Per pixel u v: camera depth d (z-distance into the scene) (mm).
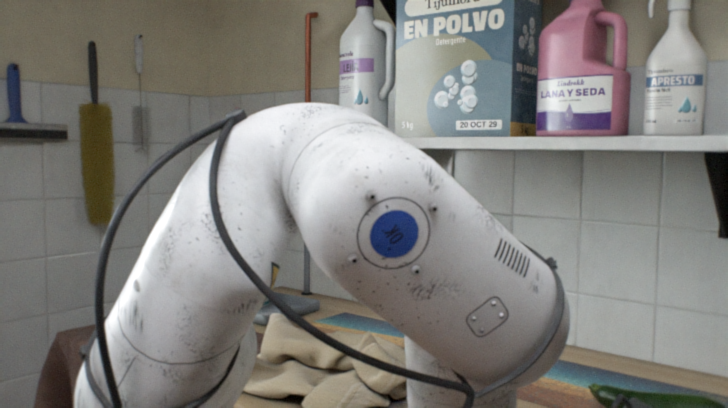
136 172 1879
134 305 391
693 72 1031
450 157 1504
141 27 1862
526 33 1243
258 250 399
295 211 370
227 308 390
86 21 1736
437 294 348
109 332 402
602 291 1297
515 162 1401
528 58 1257
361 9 1445
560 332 387
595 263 1303
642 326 1251
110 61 1795
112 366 394
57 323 1726
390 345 1140
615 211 1271
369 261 331
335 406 955
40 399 1370
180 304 382
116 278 1851
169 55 1939
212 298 383
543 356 385
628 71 1241
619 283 1275
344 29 1687
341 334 1194
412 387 487
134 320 390
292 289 1844
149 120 1851
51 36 1667
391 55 1405
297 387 996
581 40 1126
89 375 395
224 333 398
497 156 1427
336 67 1711
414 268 336
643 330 1250
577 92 1136
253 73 1919
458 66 1276
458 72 1277
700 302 1184
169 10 1930
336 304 1671
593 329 1313
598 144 1046
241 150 413
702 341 1185
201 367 400
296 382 1008
